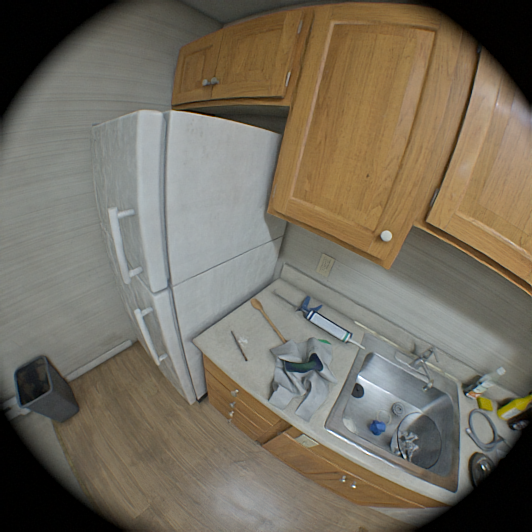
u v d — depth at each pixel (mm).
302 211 608
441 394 630
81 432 713
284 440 671
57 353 834
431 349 666
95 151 536
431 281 688
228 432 1062
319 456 564
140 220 383
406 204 420
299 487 795
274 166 676
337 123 442
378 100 356
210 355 673
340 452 439
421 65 258
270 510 655
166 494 619
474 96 218
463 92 237
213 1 494
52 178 559
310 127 494
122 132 324
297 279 1098
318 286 1031
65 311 840
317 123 474
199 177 453
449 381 669
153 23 481
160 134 316
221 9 564
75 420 754
